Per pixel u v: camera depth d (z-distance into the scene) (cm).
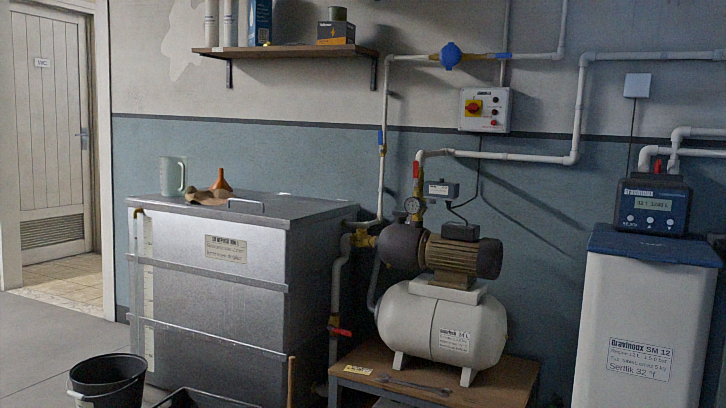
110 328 313.0
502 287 220.8
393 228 197.6
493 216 219.1
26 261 428.1
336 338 211.1
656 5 186.6
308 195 255.6
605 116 197.3
